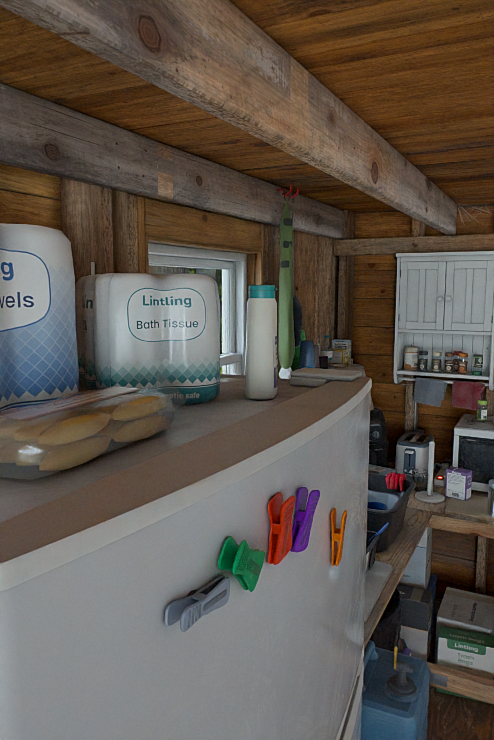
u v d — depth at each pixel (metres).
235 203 2.152
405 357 3.112
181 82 0.779
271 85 1.012
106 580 0.433
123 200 1.686
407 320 3.024
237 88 0.907
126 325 0.859
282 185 2.476
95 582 0.424
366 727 1.586
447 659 2.663
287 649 0.702
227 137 1.683
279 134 1.054
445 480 2.861
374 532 2.038
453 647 2.647
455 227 2.989
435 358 3.124
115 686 0.449
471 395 2.955
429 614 2.726
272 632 0.662
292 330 2.473
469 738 2.419
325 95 1.244
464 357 3.058
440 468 3.134
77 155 1.432
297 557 0.713
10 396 0.726
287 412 0.803
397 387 3.393
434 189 2.414
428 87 1.260
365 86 1.258
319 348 3.211
